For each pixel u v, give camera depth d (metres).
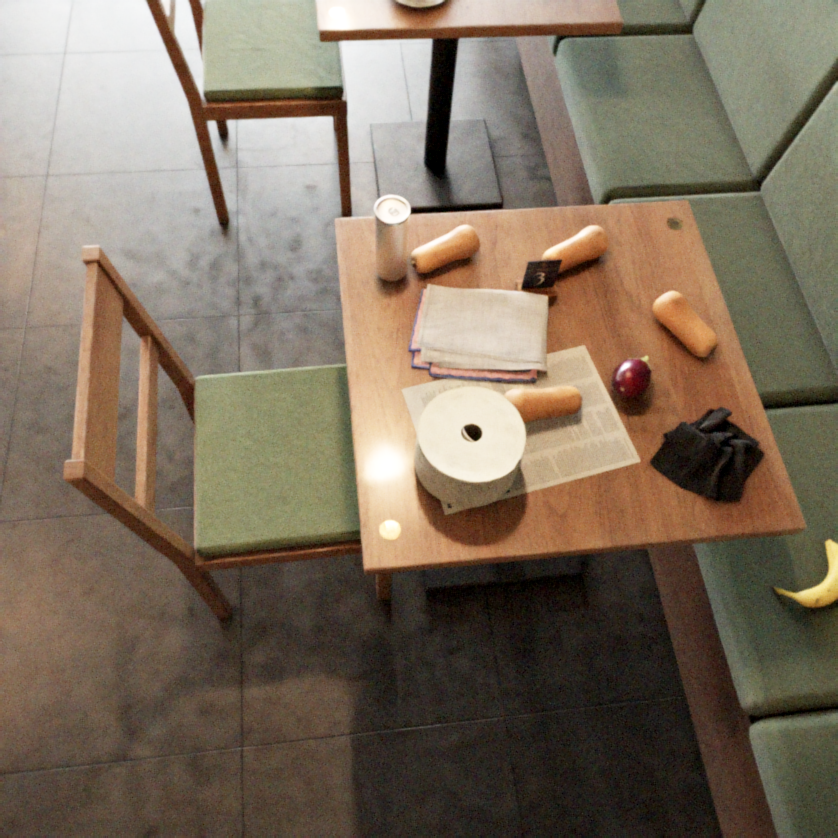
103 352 1.179
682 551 1.647
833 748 1.308
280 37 2.071
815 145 1.691
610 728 1.739
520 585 1.882
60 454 1.979
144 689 1.725
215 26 2.078
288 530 1.430
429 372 1.271
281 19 2.106
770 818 1.367
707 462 1.198
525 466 1.206
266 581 1.854
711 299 1.380
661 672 1.803
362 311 1.328
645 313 1.358
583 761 1.704
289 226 2.371
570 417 1.251
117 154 2.471
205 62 2.012
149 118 2.553
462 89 2.700
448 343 1.282
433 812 1.641
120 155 2.470
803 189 1.734
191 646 1.774
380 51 2.769
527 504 1.177
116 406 1.195
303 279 2.280
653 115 2.017
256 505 1.450
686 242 1.439
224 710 1.714
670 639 1.840
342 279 1.358
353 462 1.502
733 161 1.954
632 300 1.370
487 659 1.796
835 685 1.358
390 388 1.260
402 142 2.522
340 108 2.033
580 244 1.359
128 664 1.749
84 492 1.076
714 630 1.527
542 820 1.645
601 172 1.922
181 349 2.145
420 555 1.130
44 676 1.727
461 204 2.412
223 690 1.733
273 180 2.456
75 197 2.379
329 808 1.634
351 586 1.859
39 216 2.337
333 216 2.400
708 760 1.603
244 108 1.998
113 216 2.352
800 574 1.451
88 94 2.590
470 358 1.274
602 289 1.378
